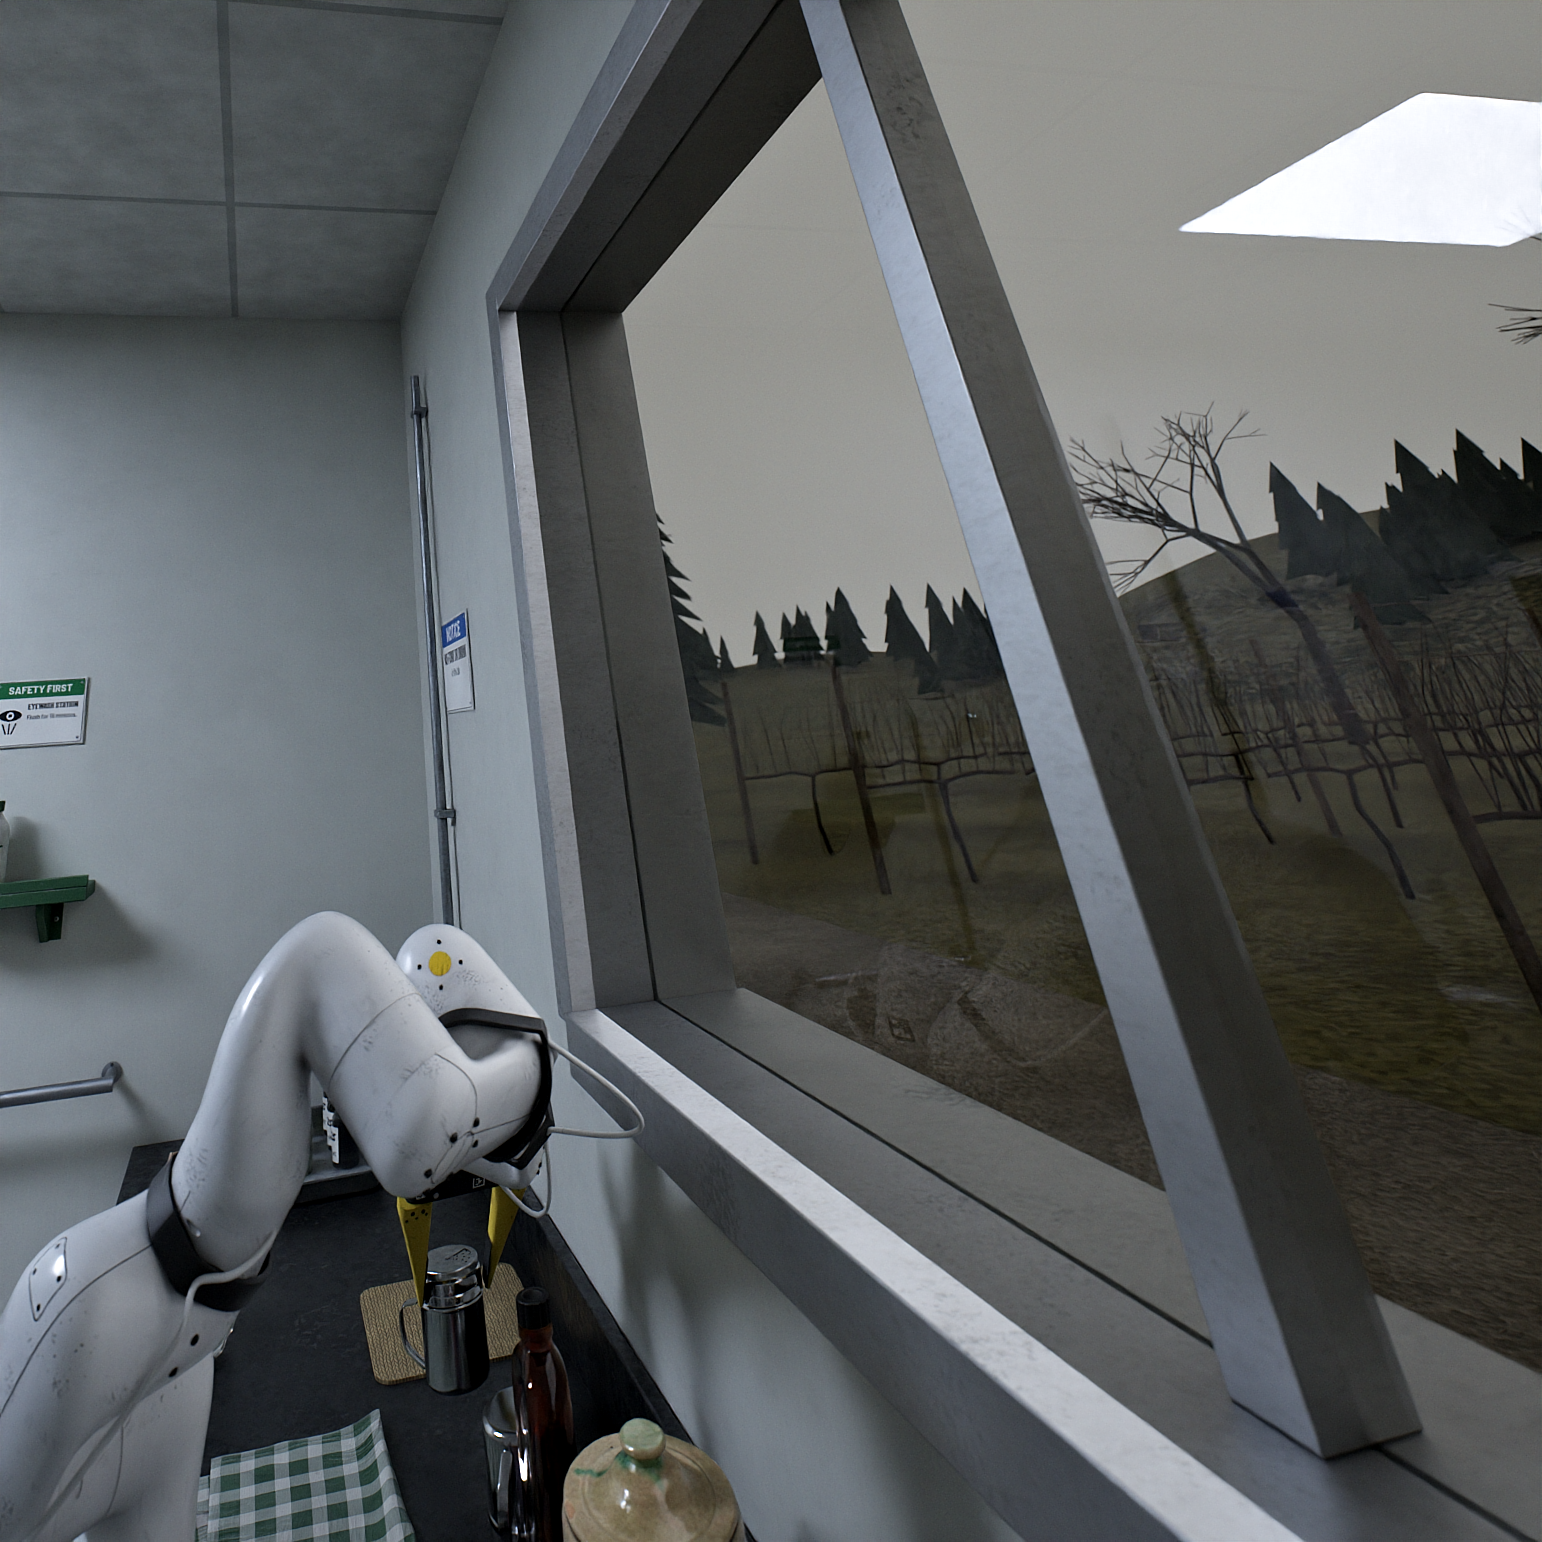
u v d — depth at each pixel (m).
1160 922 0.480
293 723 2.095
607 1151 1.012
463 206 1.801
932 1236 0.584
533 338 1.479
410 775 2.097
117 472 2.257
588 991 1.109
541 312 1.503
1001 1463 0.454
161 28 1.486
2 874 1.819
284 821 2.009
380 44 1.556
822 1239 0.598
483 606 1.596
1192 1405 0.432
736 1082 0.850
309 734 2.092
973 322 0.629
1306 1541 0.361
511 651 1.418
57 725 1.997
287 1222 1.411
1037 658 0.547
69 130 1.709
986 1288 0.529
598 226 1.259
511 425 1.406
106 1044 1.788
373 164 1.879
